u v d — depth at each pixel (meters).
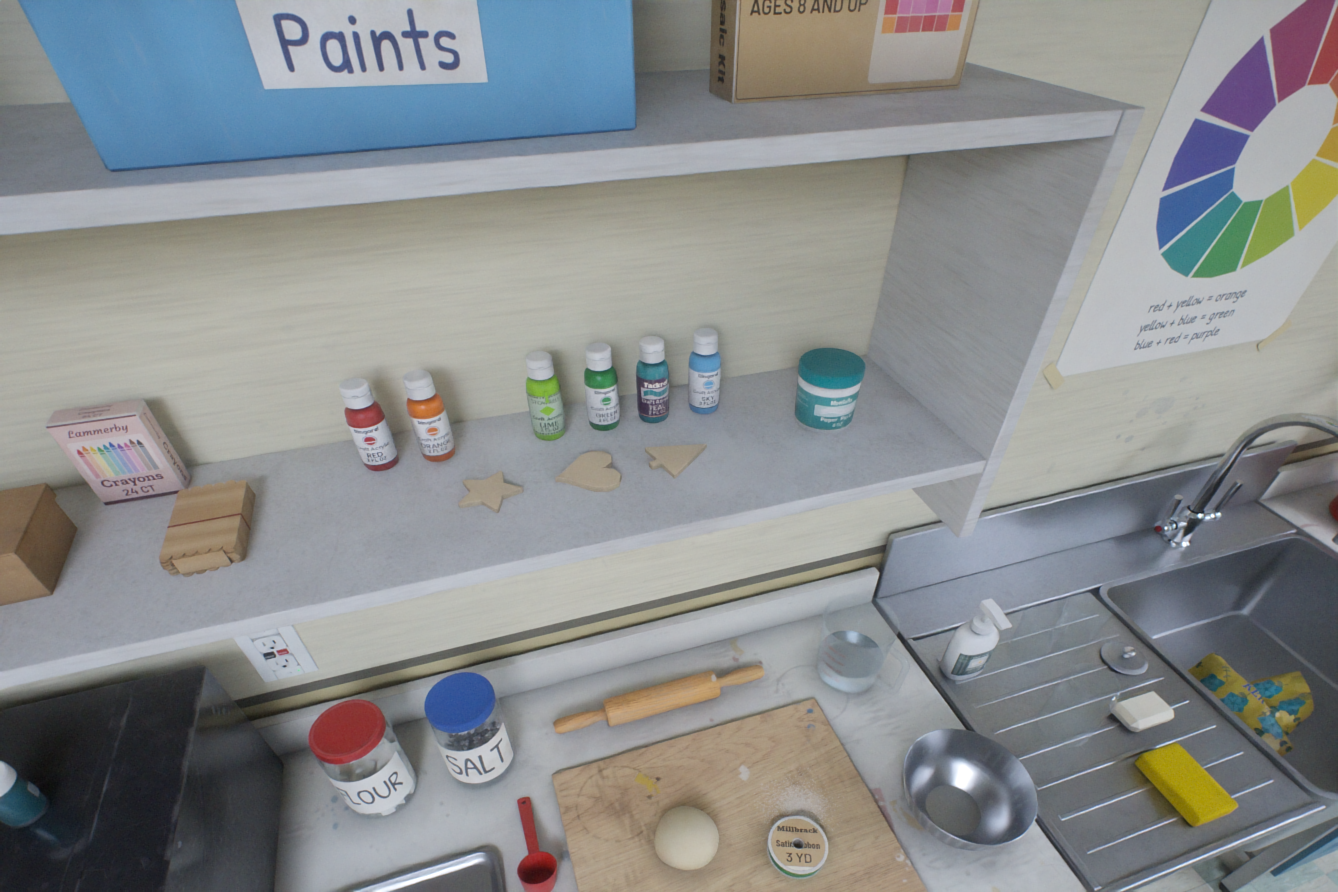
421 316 0.715
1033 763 1.056
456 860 0.924
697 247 0.760
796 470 0.741
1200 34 0.778
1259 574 1.496
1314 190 0.994
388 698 1.042
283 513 0.684
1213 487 1.314
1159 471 1.332
